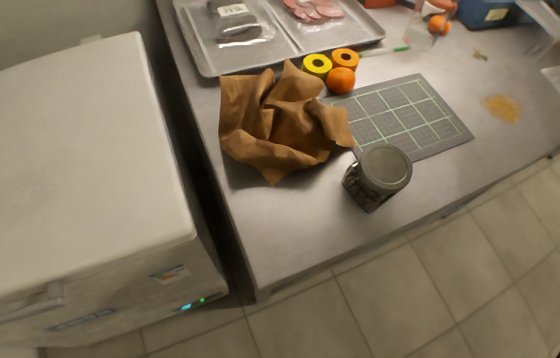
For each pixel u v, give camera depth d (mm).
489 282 1219
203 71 529
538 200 1453
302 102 415
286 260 377
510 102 563
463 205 1207
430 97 542
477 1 635
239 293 1146
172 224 414
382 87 545
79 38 665
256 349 1049
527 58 657
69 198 422
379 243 1099
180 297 815
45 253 378
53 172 441
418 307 1156
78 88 532
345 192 432
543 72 637
